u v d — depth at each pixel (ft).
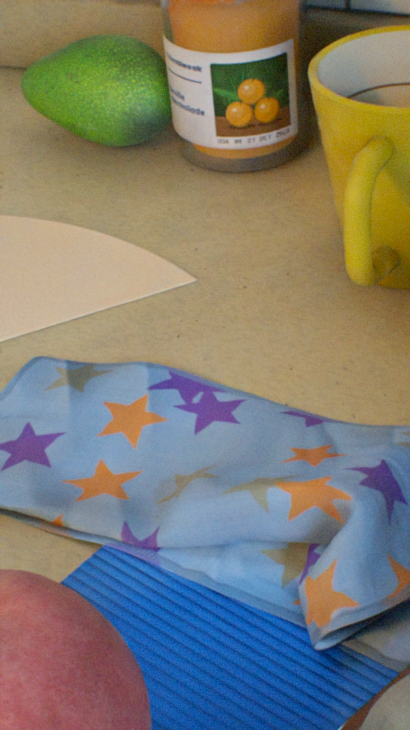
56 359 1.658
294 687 1.186
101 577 1.325
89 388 1.567
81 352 1.676
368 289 1.733
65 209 1.989
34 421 1.540
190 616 1.270
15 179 2.086
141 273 1.812
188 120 1.997
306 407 1.541
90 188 2.037
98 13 2.290
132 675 1.003
